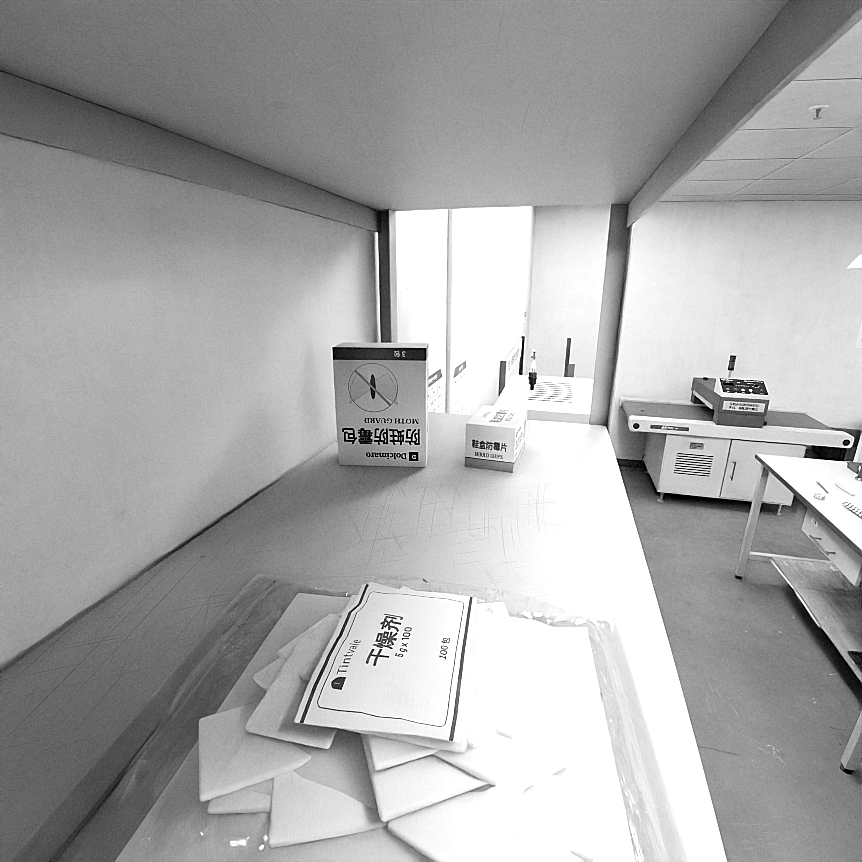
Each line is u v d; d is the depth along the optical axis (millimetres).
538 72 252
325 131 354
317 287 604
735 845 1486
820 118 1822
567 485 529
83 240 300
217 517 455
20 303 267
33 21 190
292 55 233
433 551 397
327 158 432
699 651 2351
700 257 4107
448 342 1317
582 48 224
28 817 187
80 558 317
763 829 1529
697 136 308
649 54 228
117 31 203
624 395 4635
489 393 2272
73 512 310
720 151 2499
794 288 3968
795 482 2352
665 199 3950
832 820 1541
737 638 2433
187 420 406
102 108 291
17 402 270
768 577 2952
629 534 424
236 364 464
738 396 3558
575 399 1897
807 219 3797
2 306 257
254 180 446
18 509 275
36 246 272
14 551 274
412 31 211
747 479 3728
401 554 393
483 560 384
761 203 3859
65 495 304
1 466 264
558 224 4357
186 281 391
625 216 663
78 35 204
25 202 263
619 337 689
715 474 3796
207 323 420
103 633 297
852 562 1833
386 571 369
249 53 229
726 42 212
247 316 473
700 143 300
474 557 389
